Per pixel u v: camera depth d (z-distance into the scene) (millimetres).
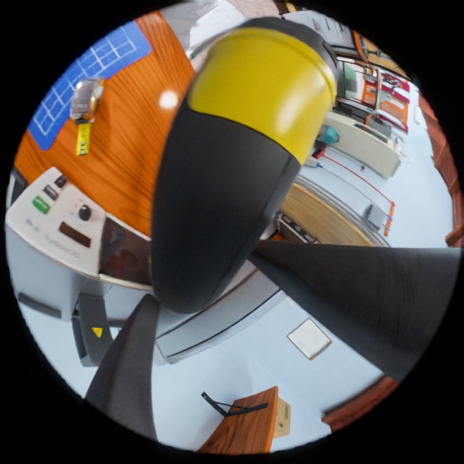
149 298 57
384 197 800
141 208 213
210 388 236
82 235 84
